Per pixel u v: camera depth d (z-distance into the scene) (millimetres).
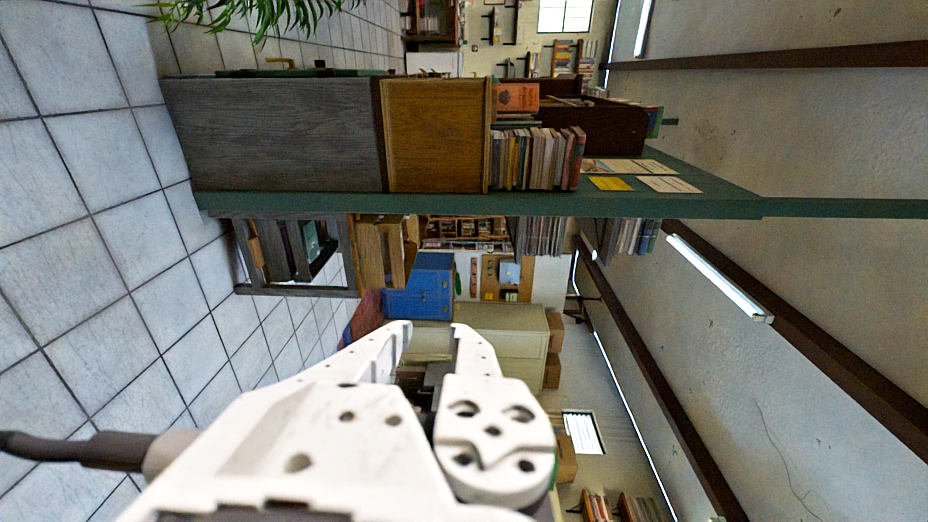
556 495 3778
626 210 1407
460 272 4800
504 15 5597
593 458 4135
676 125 3744
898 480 1713
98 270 1139
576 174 1400
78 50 1066
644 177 1631
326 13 2736
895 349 1739
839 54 1893
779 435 2385
